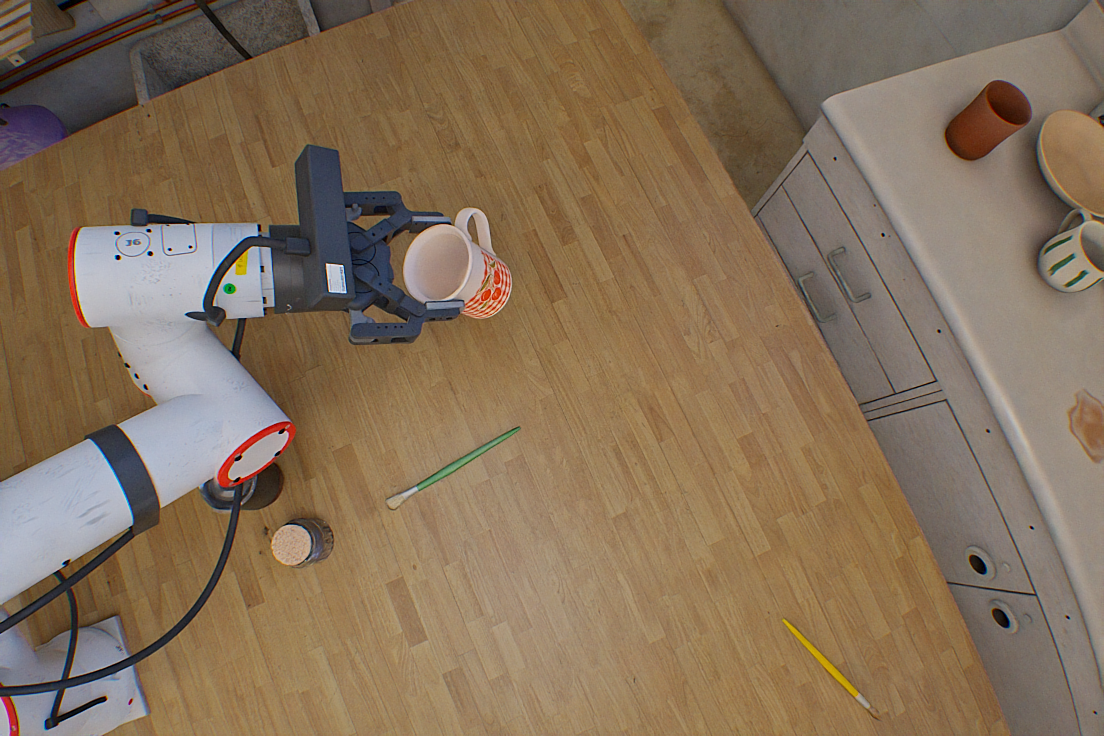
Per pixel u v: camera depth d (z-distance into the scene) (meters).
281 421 0.508
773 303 0.895
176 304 0.442
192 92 0.970
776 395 0.861
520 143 0.953
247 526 0.801
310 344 0.866
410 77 0.981
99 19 1.544
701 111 1.919
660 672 0.766
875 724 0.750
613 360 0.869
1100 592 0.730
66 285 0.881
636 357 0.870
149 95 1.626
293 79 0.978
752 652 0.774
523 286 0.894
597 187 0.937
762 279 0.904
